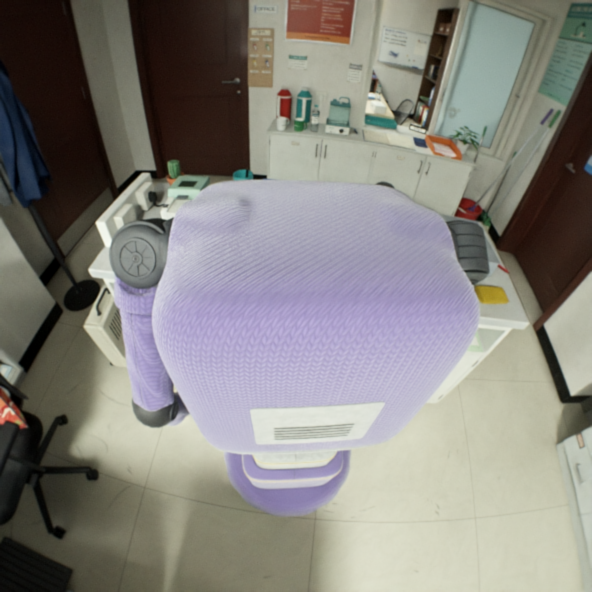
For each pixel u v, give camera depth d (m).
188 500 1.169
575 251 1.748
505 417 1.500
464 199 2.675
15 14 1.050
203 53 2.123
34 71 1.350
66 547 0.923
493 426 1.466
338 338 0.310
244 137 2.613
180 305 0.296
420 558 1.037
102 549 0.956
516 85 1.923
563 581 0.876
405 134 2.475
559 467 1.276
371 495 1.239
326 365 0.332
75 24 1.515
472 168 2.227
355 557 1.049
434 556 1.038
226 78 2.293
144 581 0.901
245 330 0.298
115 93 2.259
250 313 0.296
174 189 1.030
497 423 1.477
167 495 1.170
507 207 2.433
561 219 1.902
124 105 2.394
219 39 2.031
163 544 1.022
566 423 1.454
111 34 1.877
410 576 0.985
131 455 1.268
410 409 0.453
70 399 1.404
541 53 1.654
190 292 0.301
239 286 0.306
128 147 2.707
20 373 1.363
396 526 1.140
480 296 0.939
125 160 2.712
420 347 0.328
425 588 0.944
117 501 1.112
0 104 0.837
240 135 2.707
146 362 0.466
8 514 0.666
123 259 0.391
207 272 0.317
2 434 0.679
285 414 0.411
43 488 1.071
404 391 0.397
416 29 4.004
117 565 0.924
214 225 0.374
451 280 0.336
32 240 1.735
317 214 0.412
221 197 0.426
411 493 1.242
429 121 4.459
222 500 1.187
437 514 1.169
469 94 2.092
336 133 2.262
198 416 0.429
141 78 2.189
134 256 0.391
